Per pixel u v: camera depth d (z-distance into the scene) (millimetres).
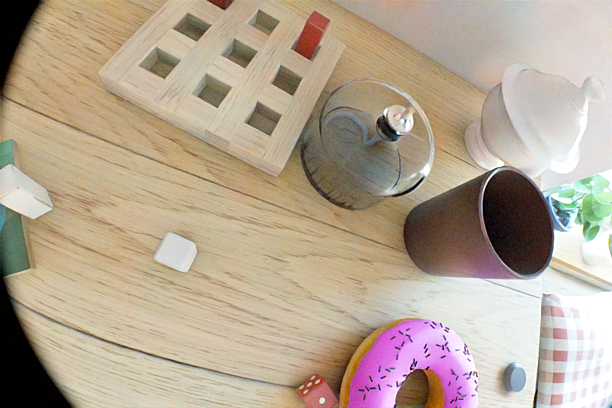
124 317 158
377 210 246
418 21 297
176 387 158
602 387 618
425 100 307
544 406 599
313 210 223
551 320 641
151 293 168
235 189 206
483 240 170
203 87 208
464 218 183
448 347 195
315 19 210
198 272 182
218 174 203
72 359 140
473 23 282
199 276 181
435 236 208
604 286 977
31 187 134
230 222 198
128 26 206
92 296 154
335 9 294
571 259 846
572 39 265
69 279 151
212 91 212
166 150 194
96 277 158
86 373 141
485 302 263
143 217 178
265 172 217
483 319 257
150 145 191
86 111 179
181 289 175
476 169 308
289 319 195
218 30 210
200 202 194
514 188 213
